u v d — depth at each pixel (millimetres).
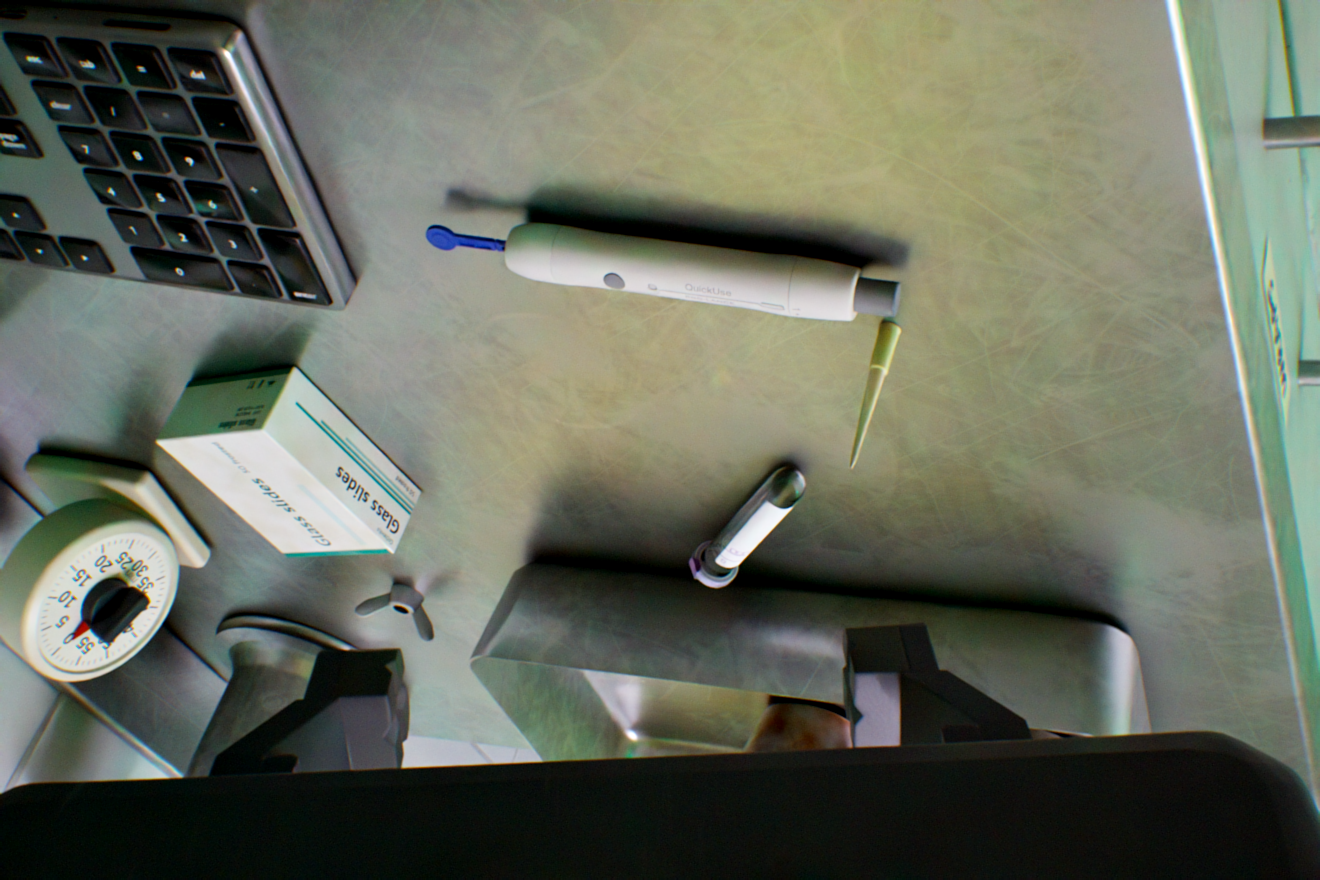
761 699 725
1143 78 385
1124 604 575
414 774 246
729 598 635
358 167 503
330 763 280
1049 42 385
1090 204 423
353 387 612
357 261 544
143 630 750
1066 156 412
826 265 464
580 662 635
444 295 545
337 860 229
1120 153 406
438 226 501
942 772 239
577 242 484
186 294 593
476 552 693
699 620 632
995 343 480
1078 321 462
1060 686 568
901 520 574
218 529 753
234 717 809
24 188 548
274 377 613
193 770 800
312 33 459
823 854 225
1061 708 562
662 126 448
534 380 571
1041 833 226
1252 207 489
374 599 741
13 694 805
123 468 722
